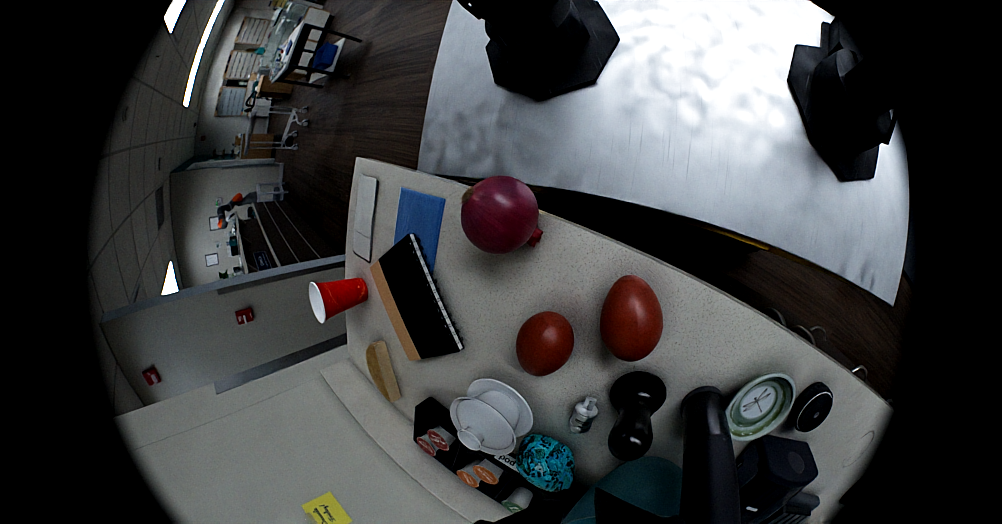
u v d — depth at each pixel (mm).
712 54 179
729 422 170
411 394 470
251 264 1489
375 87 1714
